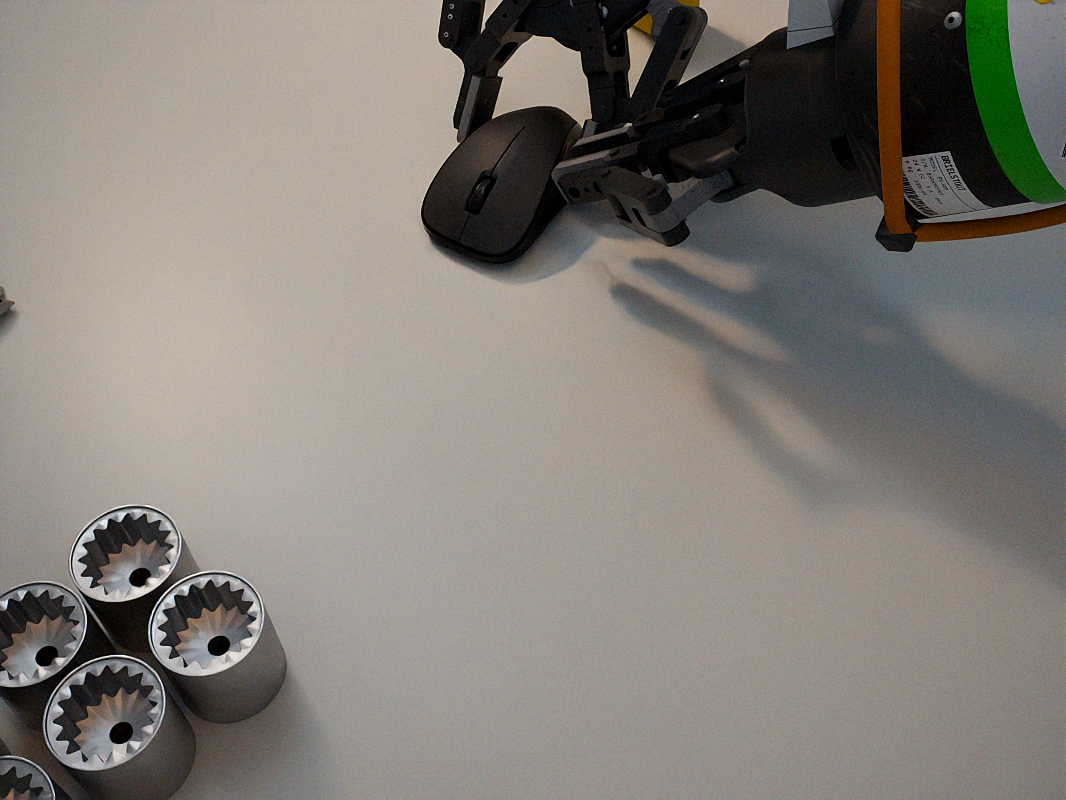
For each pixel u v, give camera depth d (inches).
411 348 23.57
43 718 17.42
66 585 20.70
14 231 25.61
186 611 19.04
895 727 18.97
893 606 20.18
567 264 24.77
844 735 18.91
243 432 22.48
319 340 23.73
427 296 24.34
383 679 19.60
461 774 18.67
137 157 26.86
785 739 18.89
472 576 20.65
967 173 17.08
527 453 22.09
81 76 28.51
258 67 28.58
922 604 20.19
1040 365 23.04
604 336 23.65
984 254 24.71
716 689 19.39
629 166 21.94
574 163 22.98
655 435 22.27
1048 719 19.00
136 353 23.62
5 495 21.78
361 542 21.08
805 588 20.40
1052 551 20.72
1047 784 18.41
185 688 18.25
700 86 22.61
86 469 22.07
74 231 25.57
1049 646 19.71
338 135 27.16
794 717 19.10
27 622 19.23
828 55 18.24
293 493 21.69
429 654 19.84
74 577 18.77
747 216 25.46
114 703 18.41
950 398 22.63
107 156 26.90
